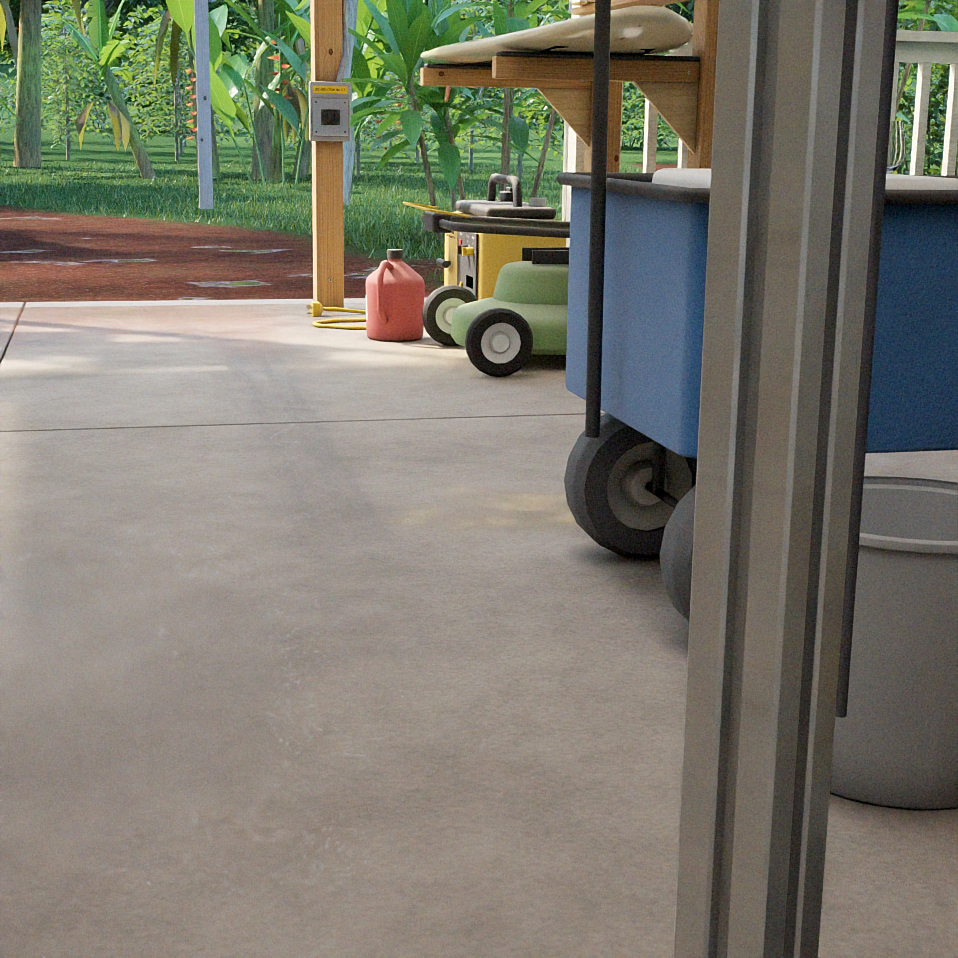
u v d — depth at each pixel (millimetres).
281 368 3845
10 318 4715
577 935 1176
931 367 1768
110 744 1521
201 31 10345
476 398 3468
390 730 1567
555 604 1987
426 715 1608
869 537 1343
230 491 2564
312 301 4899
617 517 2170
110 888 1236
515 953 1149
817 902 572
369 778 1451
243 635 1848
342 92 4868
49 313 4849
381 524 2369
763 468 516
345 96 4874
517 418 3240
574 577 2107
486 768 1478
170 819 1360
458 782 1446
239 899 1222
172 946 1151
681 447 1738
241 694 1659
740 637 543
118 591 2013
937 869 1290
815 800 557
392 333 4329
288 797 1408
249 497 2525
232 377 3699
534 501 2528
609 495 2163
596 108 1854
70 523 2346
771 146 503
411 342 4336
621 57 3786
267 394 3477
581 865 1287
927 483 1566
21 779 1437
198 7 10306
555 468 2774
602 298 1909
